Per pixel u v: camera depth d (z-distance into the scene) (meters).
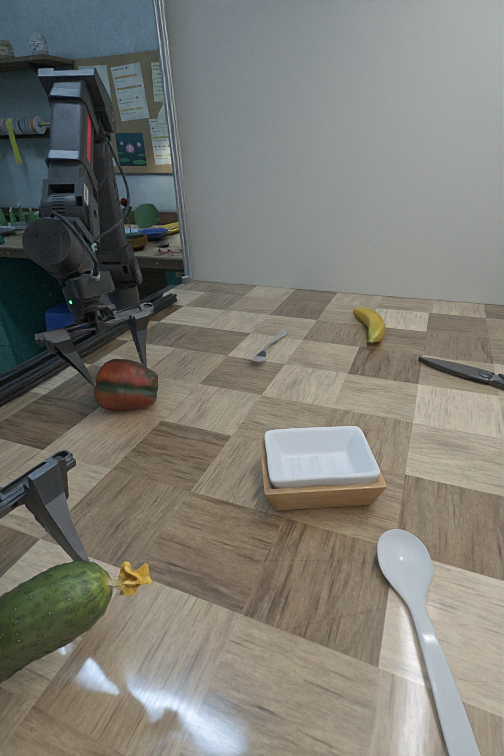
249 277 1.173
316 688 0.310
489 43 0.783
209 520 0.449
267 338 0.857
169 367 0.762
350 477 0.429
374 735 0.286
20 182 2.621
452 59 0.811
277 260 1.120
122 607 0.369
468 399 0.634
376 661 0.324
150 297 1.058
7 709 0.308
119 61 2.073
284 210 1.054
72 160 0.632
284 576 0.389
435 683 0.302
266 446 0.475
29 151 2.497
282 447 0.499
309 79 0.910
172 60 0.996
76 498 0.485
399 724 0.291
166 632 0.349
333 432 0.500
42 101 2.324
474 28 0.781
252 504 0.466
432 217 0.940
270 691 0.310
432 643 0.324
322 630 0.346
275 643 0.338
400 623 0.348
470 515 0.443
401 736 0.285
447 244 0.953
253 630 0.347
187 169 1.100
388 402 0.635
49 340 0.582
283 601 0.368
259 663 0.326
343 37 0.857
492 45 0.783
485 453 0.527
